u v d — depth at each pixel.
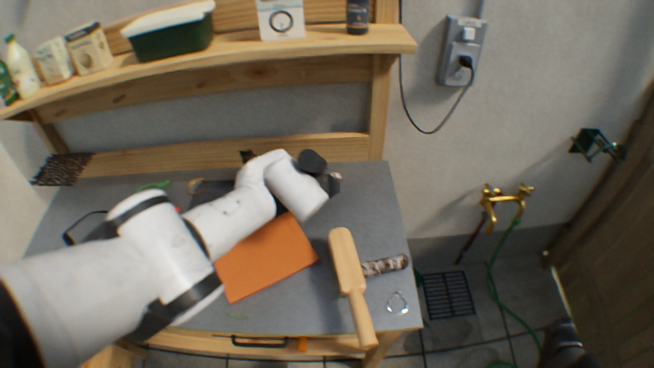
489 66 0.666
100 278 0.172
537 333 1.145
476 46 0.598
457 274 1.426
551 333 0.383
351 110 0.774
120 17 0.535
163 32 0.443
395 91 0.731
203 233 0.318
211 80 0.651
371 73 0.654
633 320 0.710
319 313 0.545
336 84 0.716
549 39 0.589
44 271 0.129
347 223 0.691
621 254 0.860
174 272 0.247
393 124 0.809
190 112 0.757
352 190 0.762
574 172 0.964
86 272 0.162
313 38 0.493
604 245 0.977
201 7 0.444
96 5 0.498
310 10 0.543
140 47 0.457
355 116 0.789
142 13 0.518
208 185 0.790
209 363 1.157
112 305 0.170
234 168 0.838
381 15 0.538
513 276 1.378
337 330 0.520
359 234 0.669
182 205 0.747
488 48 0.629
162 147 0.783
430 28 0.603
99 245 0.200
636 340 0.654
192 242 0.281
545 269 1.353
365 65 0.638
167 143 0.833
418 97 0.744
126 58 0.533
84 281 0.156
